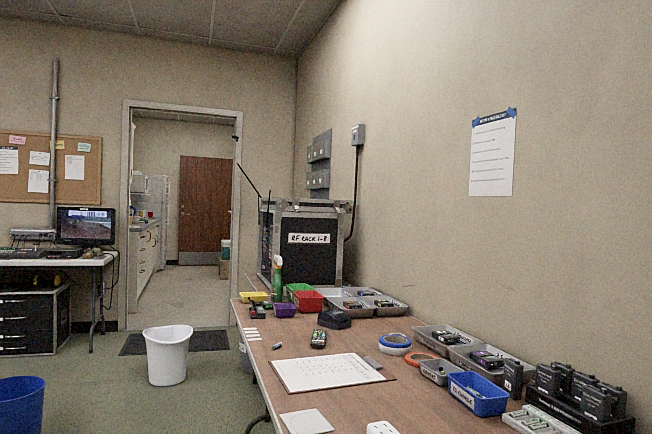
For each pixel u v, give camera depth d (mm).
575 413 891
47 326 3029
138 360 3034
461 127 1540
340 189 2796
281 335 1493
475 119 1461
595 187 1012
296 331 1548
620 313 941
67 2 3024
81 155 3503
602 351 980
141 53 3623
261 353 1304
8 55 3296
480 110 1438
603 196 991
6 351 2949
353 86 2616
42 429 2057
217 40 3694
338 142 2861
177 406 2381
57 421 2141
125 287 3702
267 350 1333
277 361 1231
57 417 2181
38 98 3384
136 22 3356
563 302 1092
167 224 7528
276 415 921
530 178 1215
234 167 3965
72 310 3550
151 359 2619
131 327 3794
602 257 989
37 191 3404
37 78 3374
